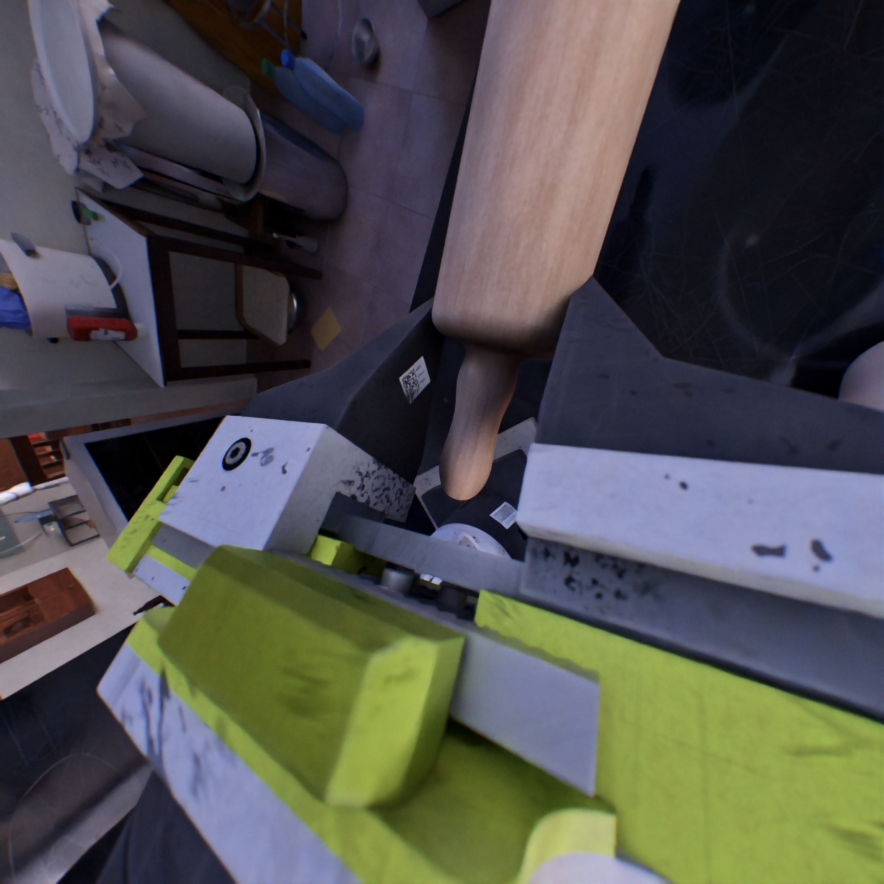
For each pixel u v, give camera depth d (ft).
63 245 3.350
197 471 0.224
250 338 5.362
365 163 3.694
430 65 3.042
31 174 2.973
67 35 2.070
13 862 1.268
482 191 0.212
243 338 5.263
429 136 3.241
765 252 0.616
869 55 0.498
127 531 0.276
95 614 12.894
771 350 0.653
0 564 12.548
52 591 12.258
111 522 3.920
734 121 0.587
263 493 0.185
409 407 0.277
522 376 0.939
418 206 3.523
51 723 1.576
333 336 4.815
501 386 0.275
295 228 4.186
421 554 0.182
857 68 0.506
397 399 0.259
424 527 1.360
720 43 0.569
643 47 0.188
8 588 12.581
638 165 0.672
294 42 3.624
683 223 0.663
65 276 2.969
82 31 1.947
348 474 0.216
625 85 0.191
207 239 4.326
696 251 0.666
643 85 0.200
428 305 0.302
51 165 3.034
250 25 2.829
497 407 0.284
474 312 0.226
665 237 0.684
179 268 4.247
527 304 0.218
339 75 3.536
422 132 3.265
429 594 0.201
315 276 4.475
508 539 0.831
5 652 10.854
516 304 0.218
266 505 0.179
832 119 0.532
